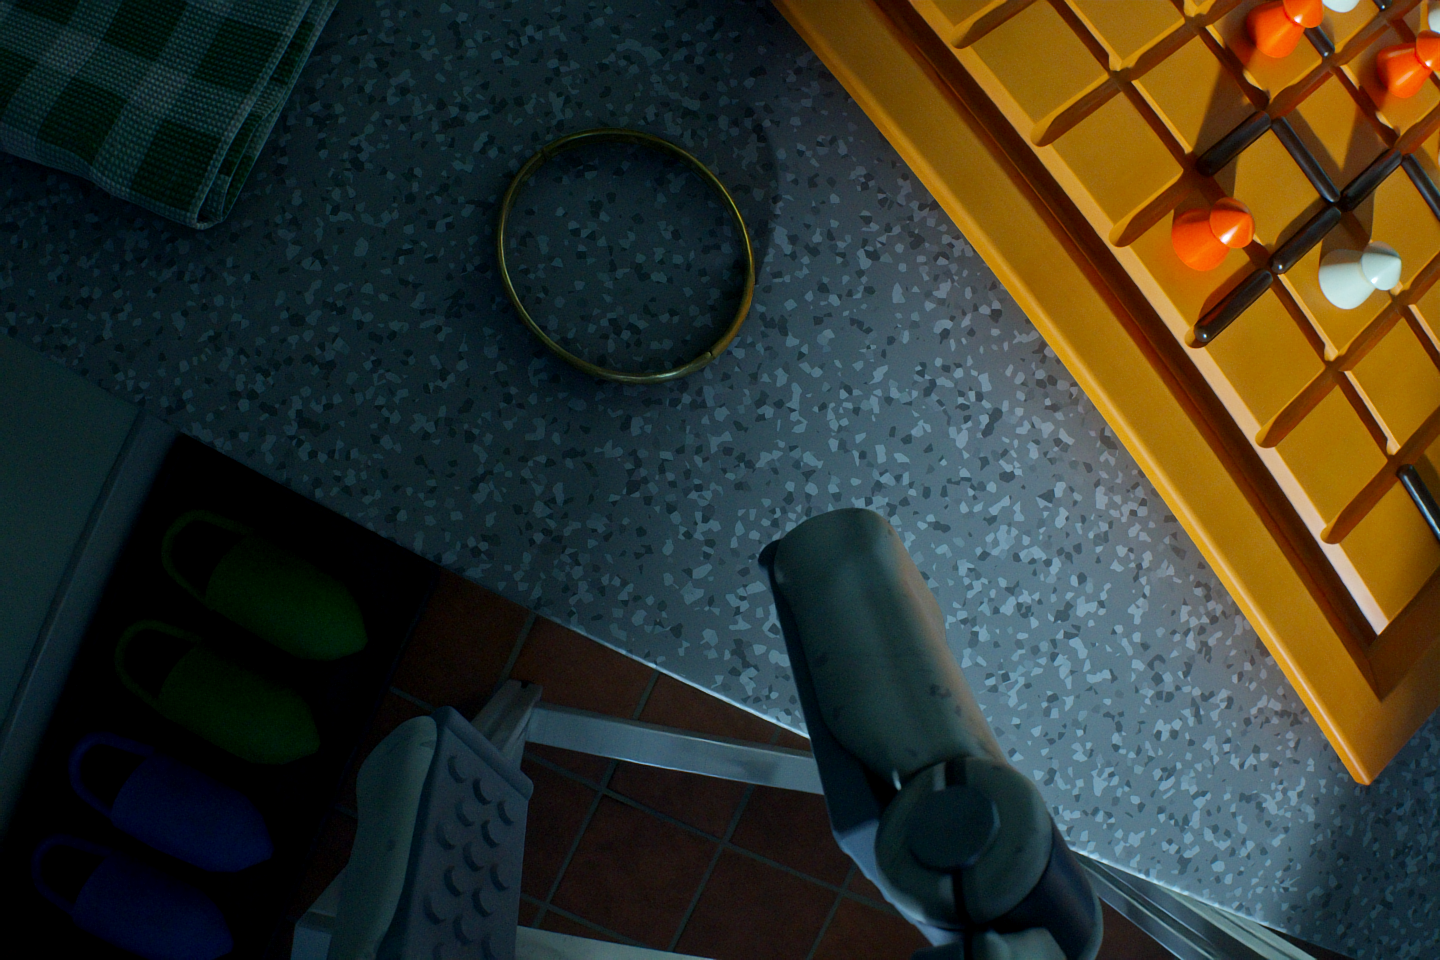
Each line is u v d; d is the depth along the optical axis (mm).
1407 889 235
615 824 1093
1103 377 216
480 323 220
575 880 1083
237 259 214
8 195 209
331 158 219
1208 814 230
